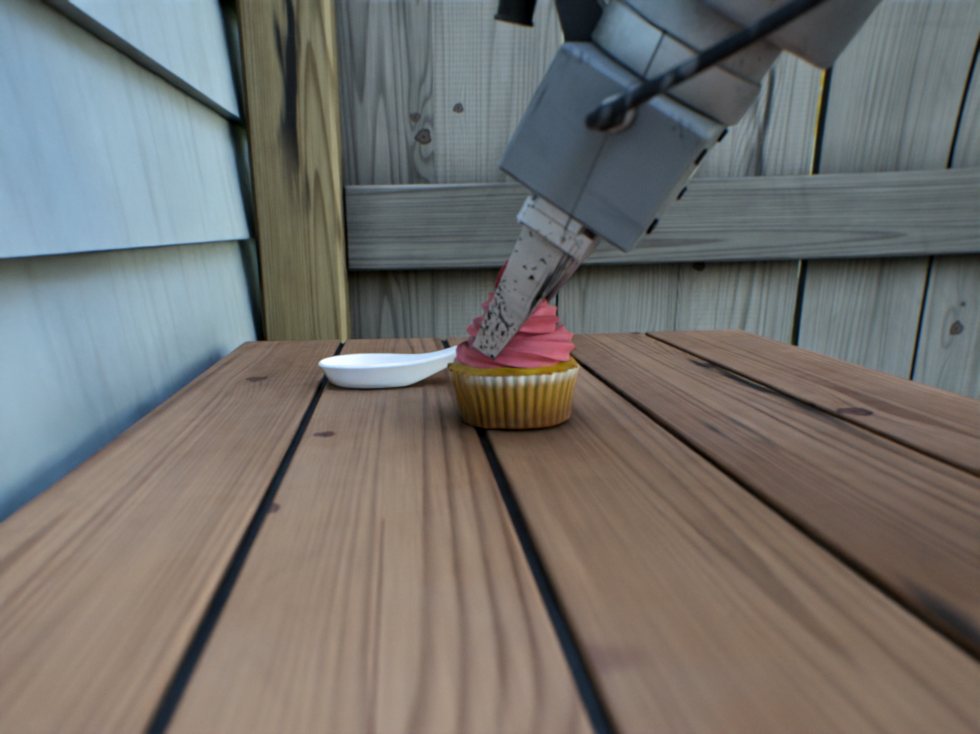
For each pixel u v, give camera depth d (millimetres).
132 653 181
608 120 226
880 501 269
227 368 546
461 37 840
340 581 214
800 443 338
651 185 271
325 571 221
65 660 179
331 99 770
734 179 853
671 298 922
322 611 198
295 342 665
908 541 236
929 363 956
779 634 184
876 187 861
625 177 273
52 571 226
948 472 298
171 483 301
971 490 278
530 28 840
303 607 200
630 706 158
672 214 859
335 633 187
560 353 361
